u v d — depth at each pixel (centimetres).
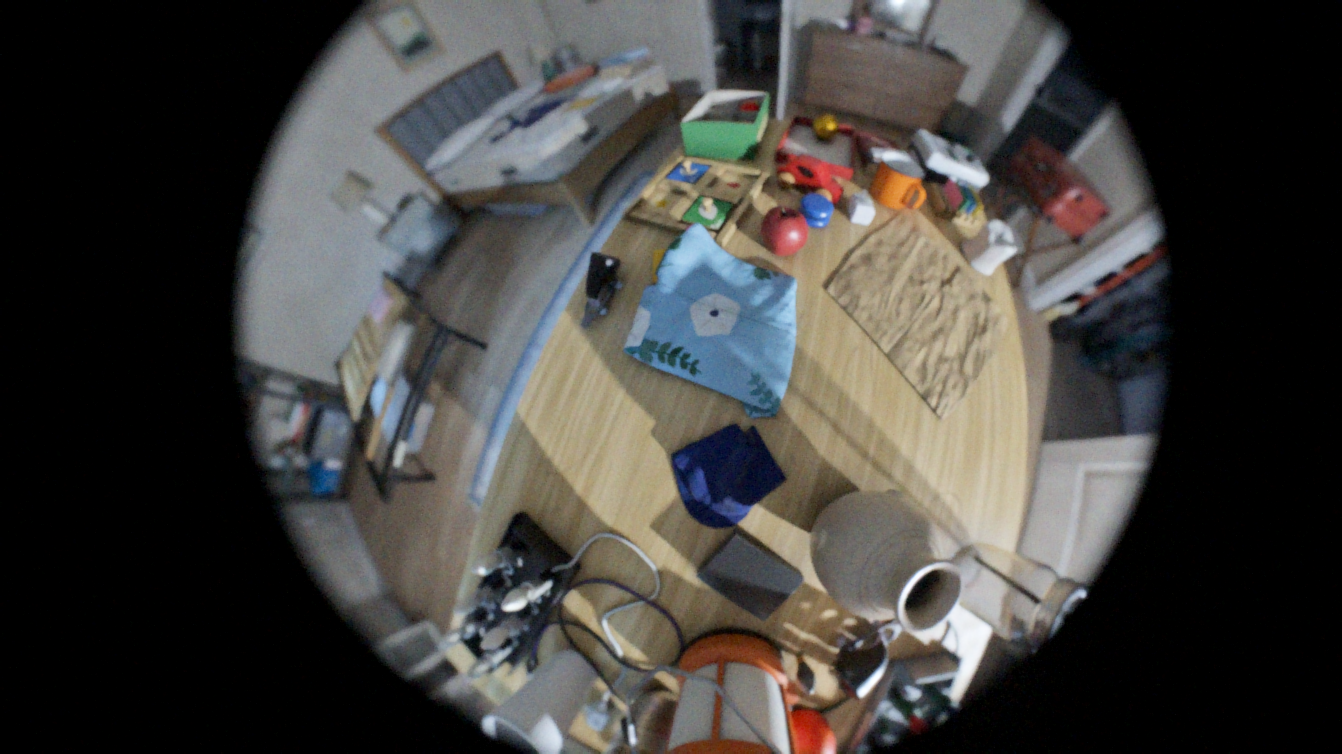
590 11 156.5
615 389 29.7
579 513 23.5
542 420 28.9
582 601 18.4
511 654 13.4
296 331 66.2
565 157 113.2
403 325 85.1
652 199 42.8
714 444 24.5
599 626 16.8
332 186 72.2
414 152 123.0
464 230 188.8
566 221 158.9
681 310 30.6
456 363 122.1
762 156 46.5
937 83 112.8
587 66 146.5
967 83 114.2
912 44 101.7
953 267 30.9
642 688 12.5
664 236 39.1
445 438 101.4
